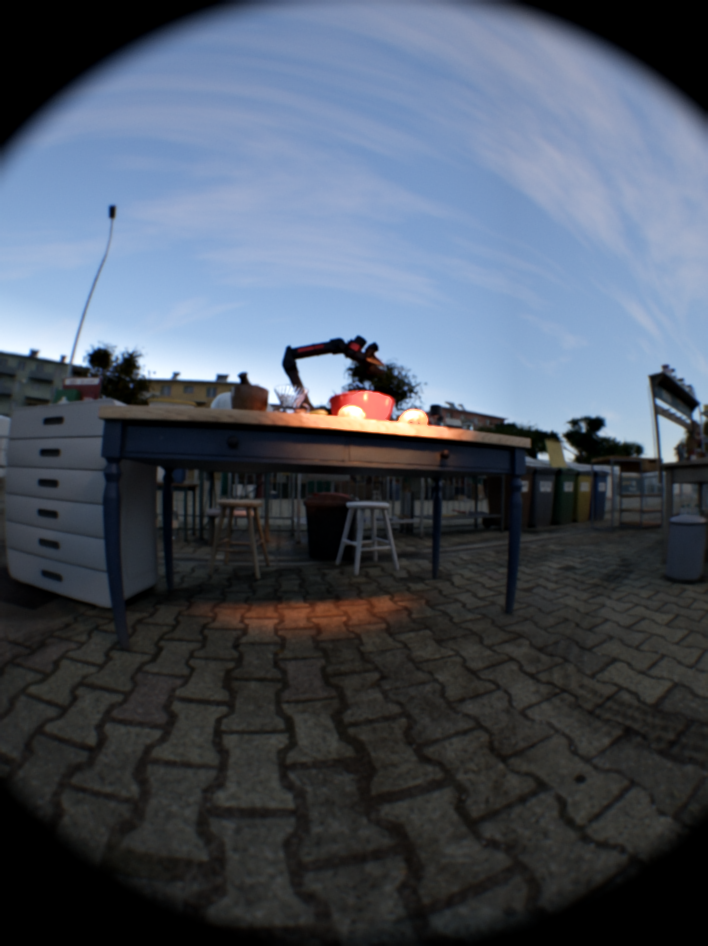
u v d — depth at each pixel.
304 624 1.146
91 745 0.318
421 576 1.903
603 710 0.496
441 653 0.924
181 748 0.409
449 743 0.501
